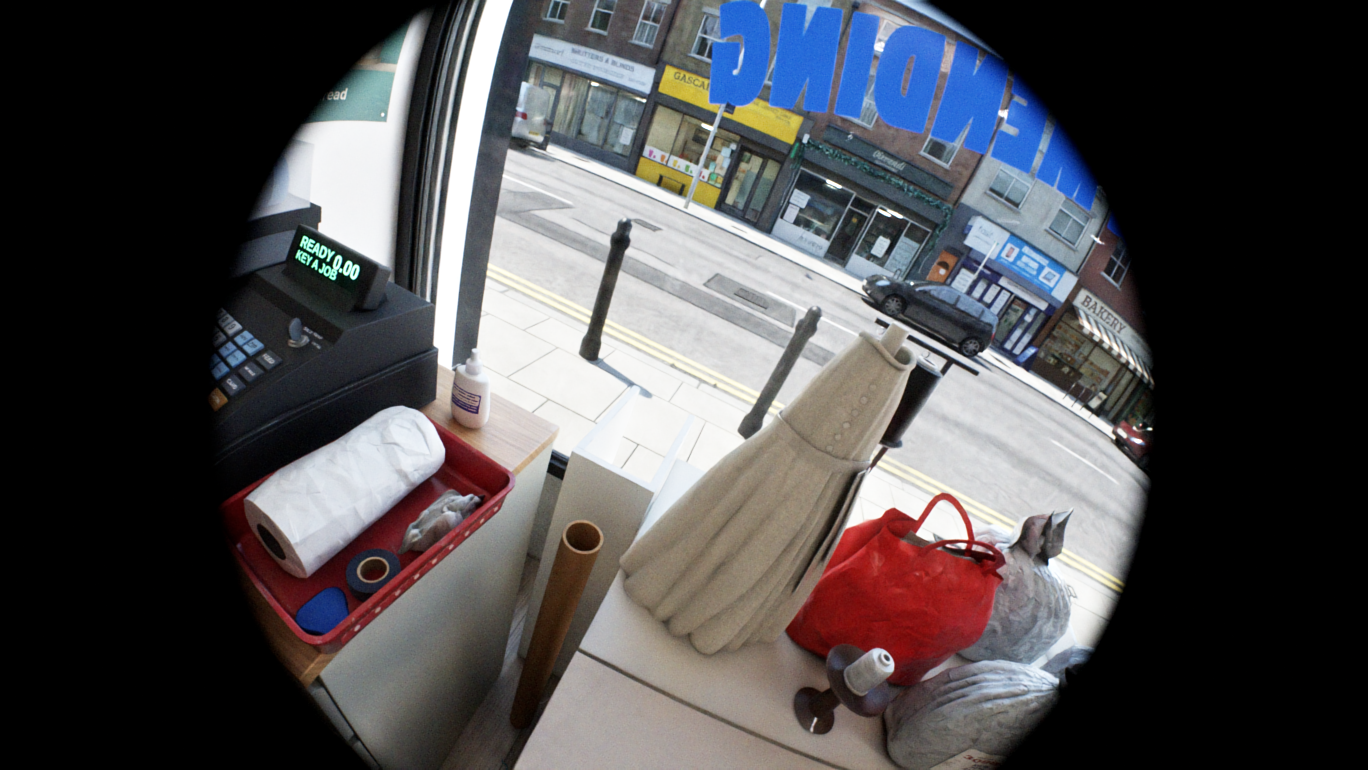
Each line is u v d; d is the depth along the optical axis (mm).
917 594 638
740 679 658
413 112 937
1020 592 730
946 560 638
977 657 826
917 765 572
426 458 459
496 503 488
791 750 593
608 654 618
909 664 688
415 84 902
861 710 550
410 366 542
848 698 561
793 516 553
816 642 710
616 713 526
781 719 623
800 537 577
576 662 563
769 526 568
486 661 961
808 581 652
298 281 457
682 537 649
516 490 649
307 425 418
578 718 504
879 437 535
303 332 415
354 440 400
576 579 684
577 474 835
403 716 571
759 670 683
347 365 445
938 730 539
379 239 1064
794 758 549
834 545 605
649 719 534
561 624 766
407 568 368
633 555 724
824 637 698
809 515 567
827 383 516
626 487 814
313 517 332
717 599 618
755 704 631
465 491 521
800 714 633
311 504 334
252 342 376
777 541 565
